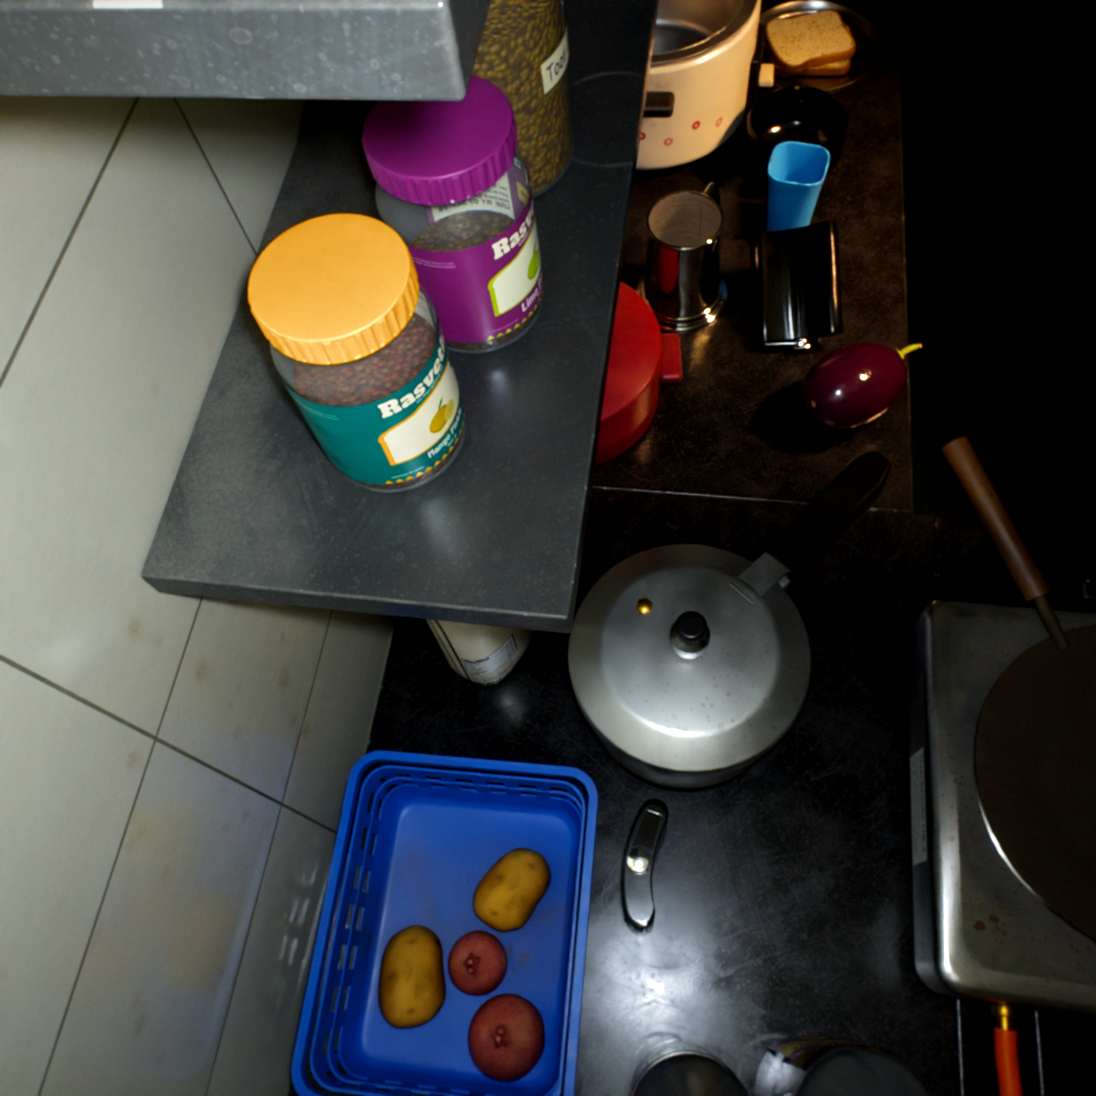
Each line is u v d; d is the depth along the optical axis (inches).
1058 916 26.41
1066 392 75.97
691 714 28.13
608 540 37.14
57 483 16.36
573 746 33.58
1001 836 25.74
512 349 20.55
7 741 15.68
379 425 16.83
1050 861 25.49
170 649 20.52
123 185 17.46
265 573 18.65
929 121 90.98
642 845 27.08
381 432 17.03
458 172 16.21
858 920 30.14
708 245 37.72
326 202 23.18
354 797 29.93
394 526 18.84
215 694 22.74
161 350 19.17
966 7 97.76
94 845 18.37
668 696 28.41
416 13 6.74
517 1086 28.74
